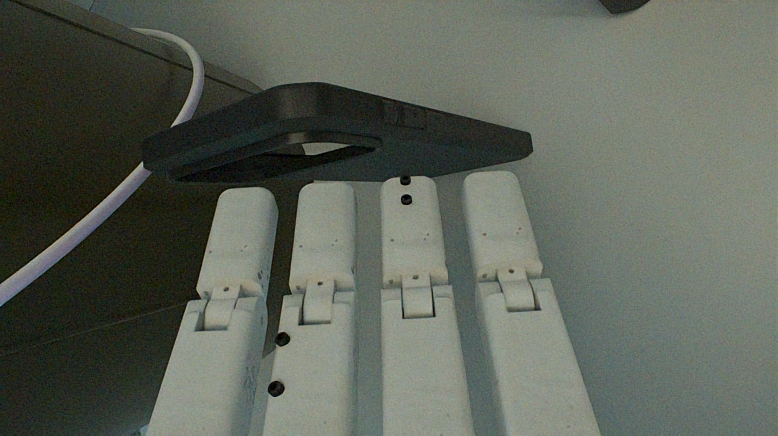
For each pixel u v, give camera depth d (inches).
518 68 10.92
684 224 9.33
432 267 4.48
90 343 8.55
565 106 10.42
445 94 11.89
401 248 4.60
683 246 9.35
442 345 3.88
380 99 6.44
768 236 8.64
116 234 8.72
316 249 4.65
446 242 12.02
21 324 7.45
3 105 7.49
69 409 8.69
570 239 10.47
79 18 10.14
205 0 16.46
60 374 8.22
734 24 8.78
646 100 9.60
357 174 9.80
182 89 11.15
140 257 9.15
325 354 3.88
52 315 7.85
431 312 4.25
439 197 12.08
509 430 3.43
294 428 3.47
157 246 9.46
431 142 7.51
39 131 7.84
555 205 10.61
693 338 9.31
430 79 12.09
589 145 10.19
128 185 7.50
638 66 9.65
